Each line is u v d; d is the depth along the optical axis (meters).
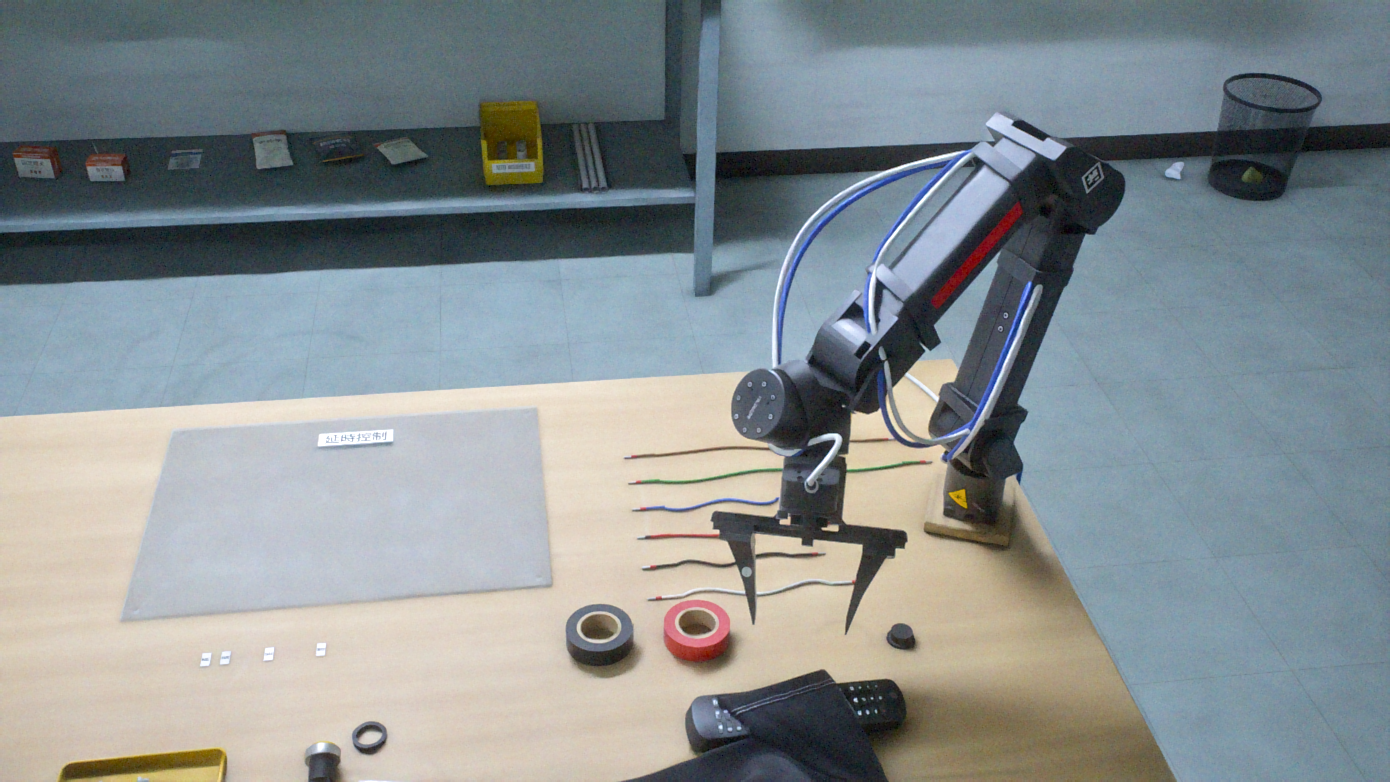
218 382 3.108
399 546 1.386
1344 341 3.360
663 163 3.624
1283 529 2.778
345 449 1.514
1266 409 3.118
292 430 1.540
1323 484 2.900
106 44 3.551
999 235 1.200
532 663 1.260
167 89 3.639
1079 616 1.328
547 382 3.139
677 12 3.651
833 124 3.969
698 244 3.375
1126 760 1.186
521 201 3.429
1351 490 2.886
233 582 1.339
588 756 1.174
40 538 1.385
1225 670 2.457
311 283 3.470
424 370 3.167
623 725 1.203
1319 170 4.138
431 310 3.380
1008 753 1.188
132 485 1.455
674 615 1.288
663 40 3.752
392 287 3.464
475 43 3.683
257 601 1.318
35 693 1.219
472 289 3.466
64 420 1.545
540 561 1.373
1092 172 1.199
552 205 3.435
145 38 3.555
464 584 1.344
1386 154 4.238
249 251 3.594
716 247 3.672
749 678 1.252
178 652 1.262
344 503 1.439
